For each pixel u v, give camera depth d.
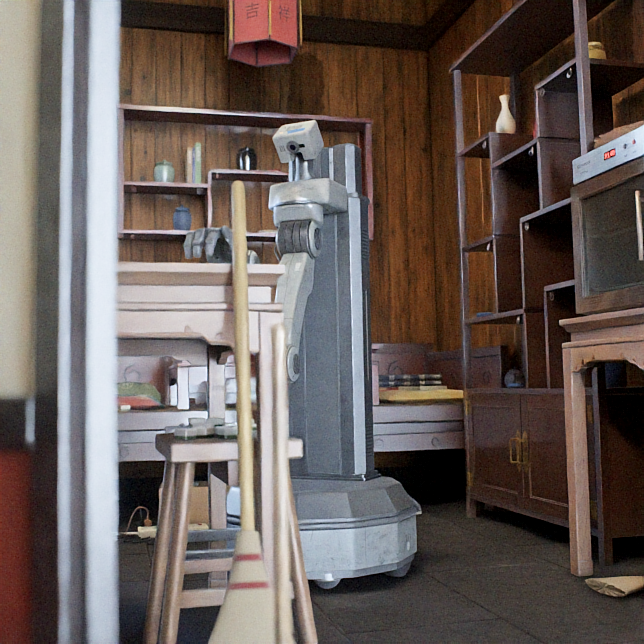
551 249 2.971
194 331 1.431
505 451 3.071
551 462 2.745
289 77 4.533
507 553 2.660
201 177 4.369
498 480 3.125
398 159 4.644
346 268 2.577
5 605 0.684
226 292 1.467
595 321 2.241
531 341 2.920
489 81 3.960
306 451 2.588
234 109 4.443
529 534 2.980
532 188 3.220
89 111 0.707
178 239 4.295
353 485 2.395
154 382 4.141
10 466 0.691
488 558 2.592
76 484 0.666
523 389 2.931
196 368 3.358
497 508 3.516
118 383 3.933
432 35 4.591
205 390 4.199
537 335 2.927
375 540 2.257
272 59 4.026
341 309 2.574
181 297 1.447
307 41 4.579
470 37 4.172
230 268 1.450
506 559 2.571
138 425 3.181
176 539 1.485
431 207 4.667
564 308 2.795
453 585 2.255
